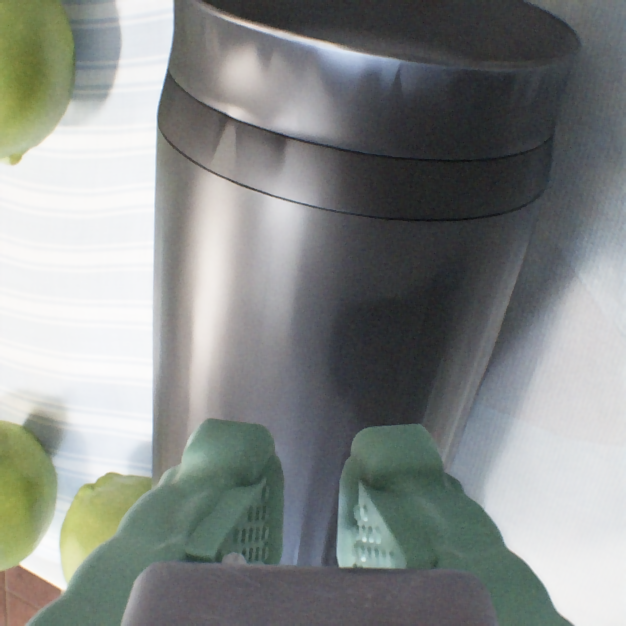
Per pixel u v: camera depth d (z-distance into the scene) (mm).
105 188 352
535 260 288
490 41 263
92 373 389
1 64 289
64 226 368
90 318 379
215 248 218
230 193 209
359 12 275
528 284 292
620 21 252
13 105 297
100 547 155
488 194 208
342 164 198
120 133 340
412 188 200
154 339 260
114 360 381
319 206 202
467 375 244
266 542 183
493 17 260
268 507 181
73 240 368
